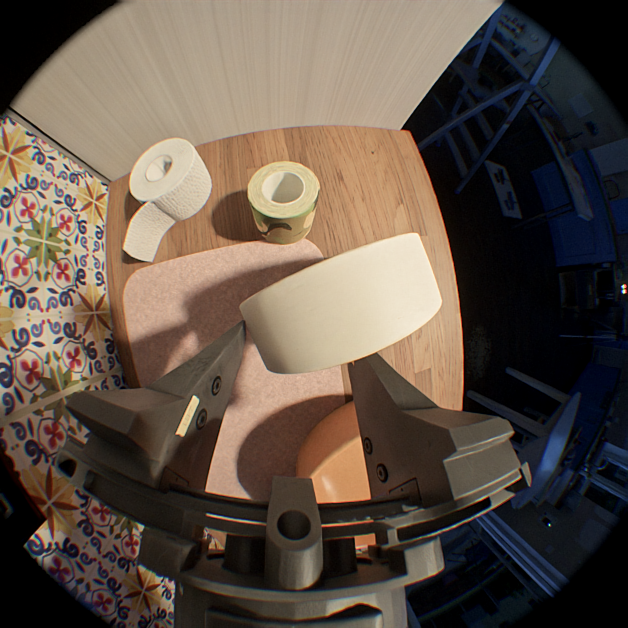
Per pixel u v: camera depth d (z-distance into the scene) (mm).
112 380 148
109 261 160
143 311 166
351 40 70
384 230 195
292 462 192
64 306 101
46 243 77
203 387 66
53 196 73
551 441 565
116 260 161
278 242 174
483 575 1366
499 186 1227
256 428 186
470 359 1276
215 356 76
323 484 189
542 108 1140
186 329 173
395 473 58
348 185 188
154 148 115
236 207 176
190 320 173
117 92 56
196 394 61
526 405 1463
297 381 188
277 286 79
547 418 1131
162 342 170
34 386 57
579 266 1545
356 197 189
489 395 1338
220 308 176
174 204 138
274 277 181
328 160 184
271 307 83
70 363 100
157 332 169
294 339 82
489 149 651
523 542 595
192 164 123
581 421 1051
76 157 90
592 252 905
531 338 1397
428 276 87
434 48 63
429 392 212
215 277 174
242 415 183
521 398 1432
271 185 142
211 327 176
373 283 74
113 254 160
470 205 1221
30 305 64
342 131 183
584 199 512
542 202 1395
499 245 1277
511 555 596
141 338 167
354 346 76
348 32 62
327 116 168
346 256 72
